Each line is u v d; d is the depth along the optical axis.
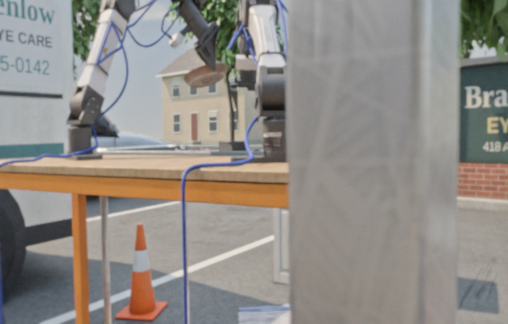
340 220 0.083
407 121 0.074
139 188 0.845
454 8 0.089
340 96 0.082
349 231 0.082
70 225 3.356
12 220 2.998
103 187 0.892
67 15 3.309
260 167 0.775
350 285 0.082
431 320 0.078
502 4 5.712
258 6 1.046
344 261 0.083
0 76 2.925
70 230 3.357
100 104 1.193
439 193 0.081
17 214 3.025
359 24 0.079
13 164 1.031
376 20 0.077
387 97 0.076
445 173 0.085
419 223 0.074
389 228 0.077
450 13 0.086
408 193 0.075
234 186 0.741
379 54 0.077
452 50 0.088
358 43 0.079
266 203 0.713
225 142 1.599
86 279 1.447
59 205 3.280
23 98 3.051
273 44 0.962
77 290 1.436
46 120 3.188
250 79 1.357
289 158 0.090
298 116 0.088
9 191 2.979
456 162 0.093
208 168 0.780
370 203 0.079
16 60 3.008
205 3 27.919
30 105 3.092
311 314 0.088
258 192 0.720
